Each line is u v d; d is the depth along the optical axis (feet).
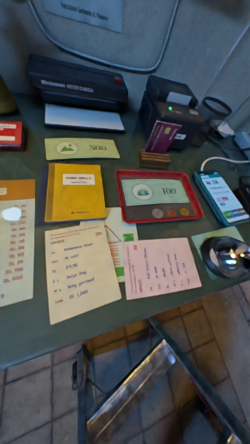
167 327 2.612
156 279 0.625
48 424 1.802
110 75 0.919
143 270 0.632
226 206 0.888
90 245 0.626
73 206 0.663
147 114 1.022
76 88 0.818
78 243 0.618
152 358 1.644
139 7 0.798
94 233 0.658
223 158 1.245
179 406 2.166
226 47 1.041
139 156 0.947
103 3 0.761
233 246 0.650
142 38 0.916
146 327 2.534
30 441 1.713
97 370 2.133
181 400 2.202
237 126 1.831
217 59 1.101
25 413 1.798
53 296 0.511
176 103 0.921
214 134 1.418
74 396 1.961
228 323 2.906
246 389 2.466
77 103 1.028
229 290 3.249
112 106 1.100
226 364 2.566
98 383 2.073
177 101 0.927
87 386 1.658
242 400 2.383
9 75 0.963
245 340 2.832
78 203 0.676
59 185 0.697
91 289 0.551
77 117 0.989
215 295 3.114
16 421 1.755
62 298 0.516
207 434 2.100
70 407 1.908
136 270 0.627
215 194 0.916
